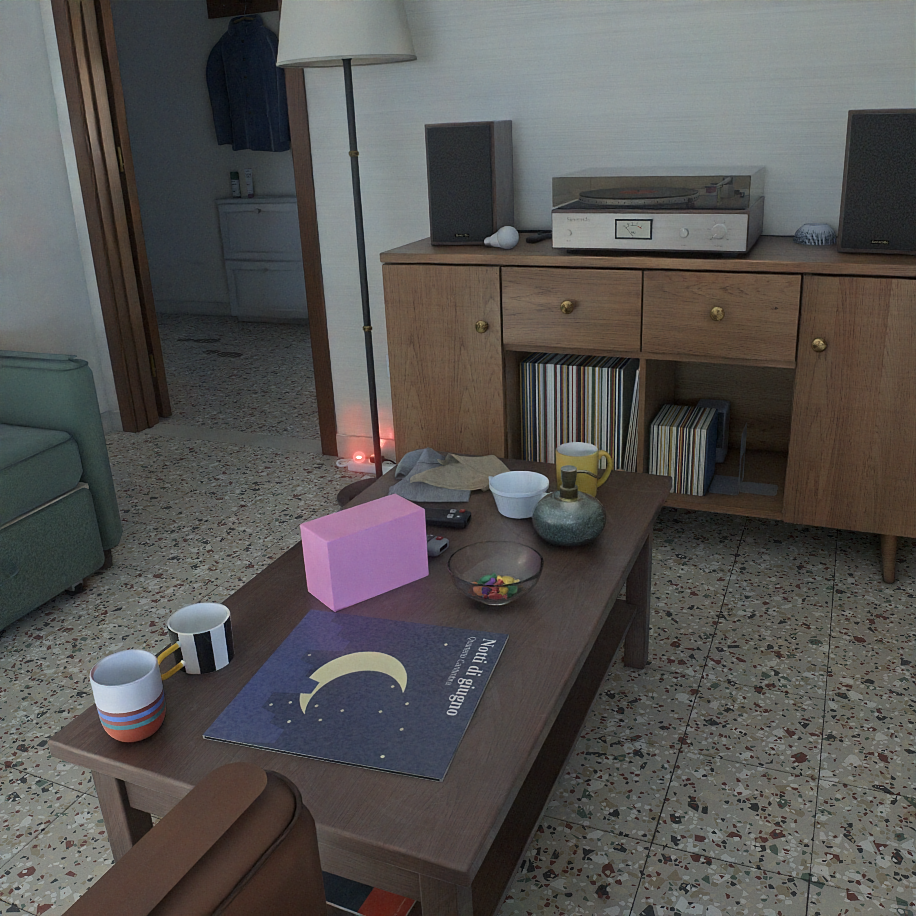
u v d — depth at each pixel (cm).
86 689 195.9
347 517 142.7
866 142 197.6
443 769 103.6
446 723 111.5
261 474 312.4
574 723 153.4
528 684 119.3
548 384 245.4
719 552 242.8
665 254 216.3
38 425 235.3
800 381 207.7
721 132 239.1
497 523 166.4
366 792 101.3
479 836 94.2
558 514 152.6
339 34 224.1
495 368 237.5
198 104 530.0
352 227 292.5
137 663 114.2
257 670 125.1
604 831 150.9
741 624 208.8
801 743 168.7
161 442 349.0
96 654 209.1
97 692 107.3
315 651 128.0
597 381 239.4
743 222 203.1
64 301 336.8
